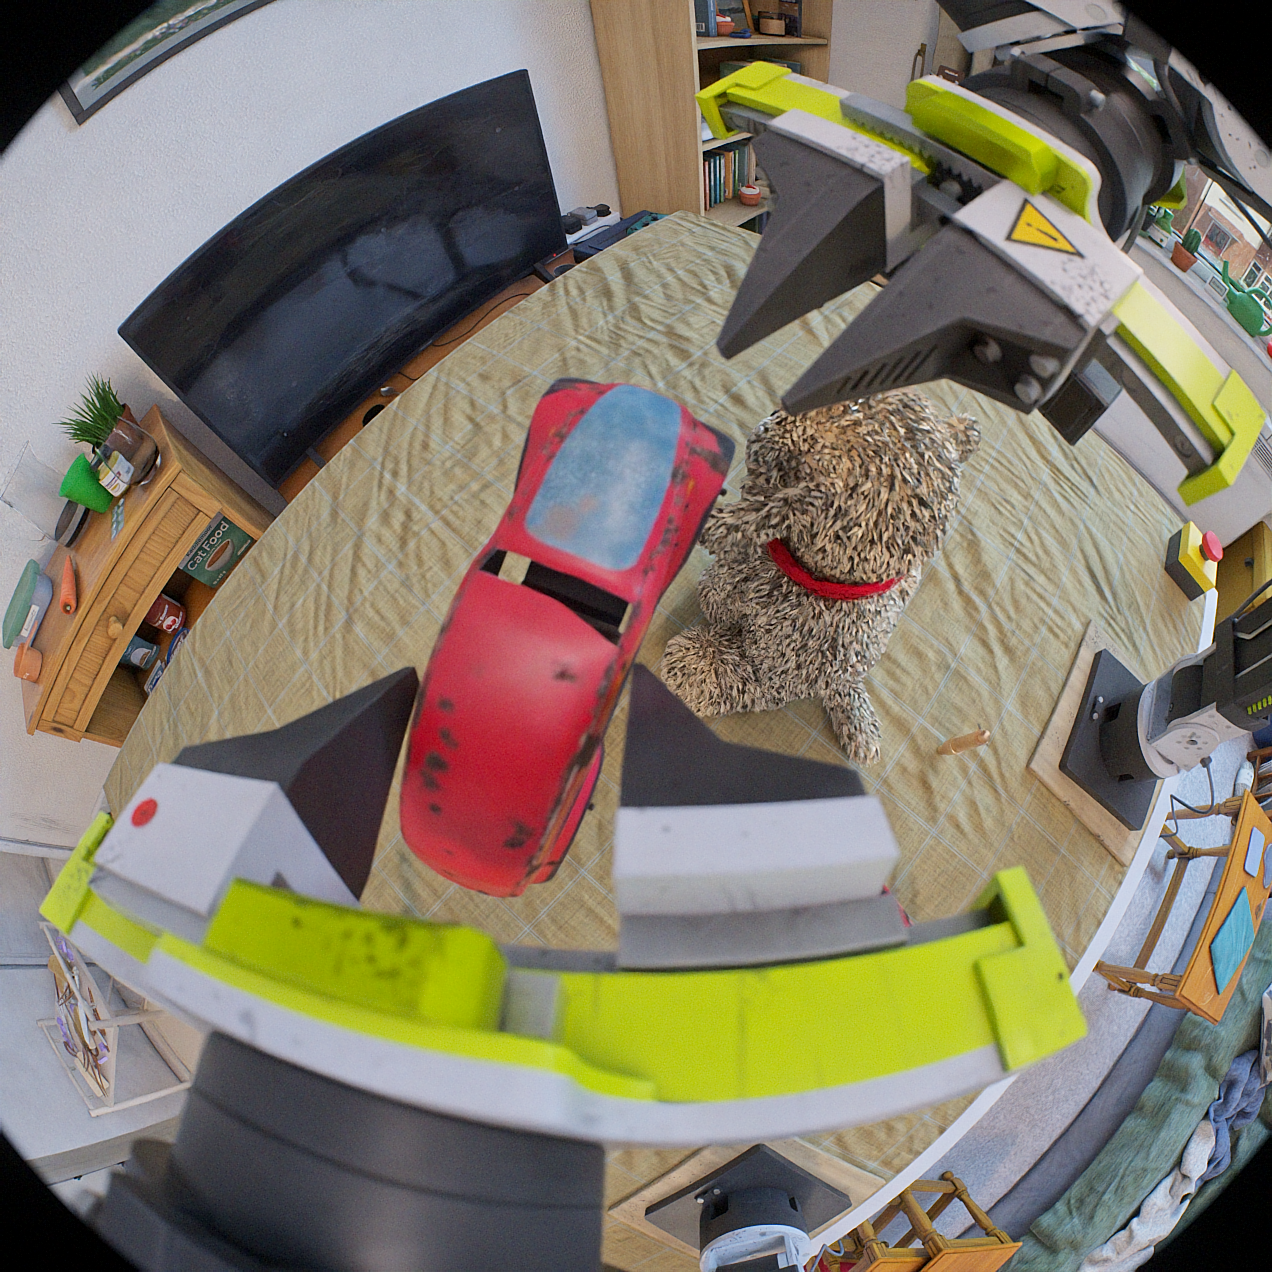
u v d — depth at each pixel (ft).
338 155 1.620
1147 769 0.990
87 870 0.186
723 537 0.873
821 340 1.870
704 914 0.216
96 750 2.866
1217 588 3.388
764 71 0.302
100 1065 1.672
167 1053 2.914
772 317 0.349
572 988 0.189
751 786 0.250
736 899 0.211
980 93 0.188
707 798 0.245
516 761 0.374
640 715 0.331
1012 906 0.190
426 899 1.349
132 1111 1.887
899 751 1.361
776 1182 0.898
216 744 0.277
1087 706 1.244
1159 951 2.669
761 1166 0.929
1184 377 0.191
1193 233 1.510
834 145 0.257
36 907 3.223
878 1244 1.519
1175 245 1.804
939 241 0.243
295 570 1.757
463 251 2.808
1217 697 0.672
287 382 2.496
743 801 0.242
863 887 0.209
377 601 1.667
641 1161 1.025
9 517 1.440
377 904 1.351
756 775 0.256
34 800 2.234
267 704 1.593
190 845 0.194
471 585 0.383
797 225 0.296
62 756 2.493
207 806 0.218
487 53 1.888
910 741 1.365
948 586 1.495
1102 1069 2.362
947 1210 2.118
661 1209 0.893
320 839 0.272
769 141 0.285
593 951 0.218
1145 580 1.413
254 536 2.608
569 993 0.187
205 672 1.669
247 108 1.167
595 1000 0.184
